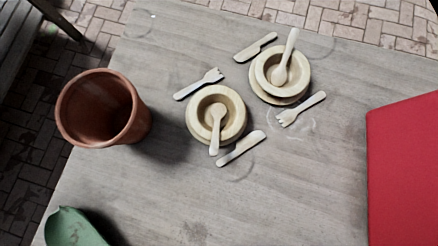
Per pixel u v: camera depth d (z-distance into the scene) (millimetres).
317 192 341
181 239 335
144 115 310
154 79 395
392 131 300
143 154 366
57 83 1286
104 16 1370
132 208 349
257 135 357
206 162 359
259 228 334
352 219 331
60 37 1350
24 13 1112
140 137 341
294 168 350
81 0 1405
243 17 414
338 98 372
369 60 384
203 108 361
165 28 417
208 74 384
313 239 327
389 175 295
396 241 272
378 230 302
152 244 336
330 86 377
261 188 346
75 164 368
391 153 297
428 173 241
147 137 372
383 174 306
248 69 391
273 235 331
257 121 370
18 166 1188
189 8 424
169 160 362
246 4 1343
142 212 347
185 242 334
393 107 304
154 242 336
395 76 376
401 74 376
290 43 345
